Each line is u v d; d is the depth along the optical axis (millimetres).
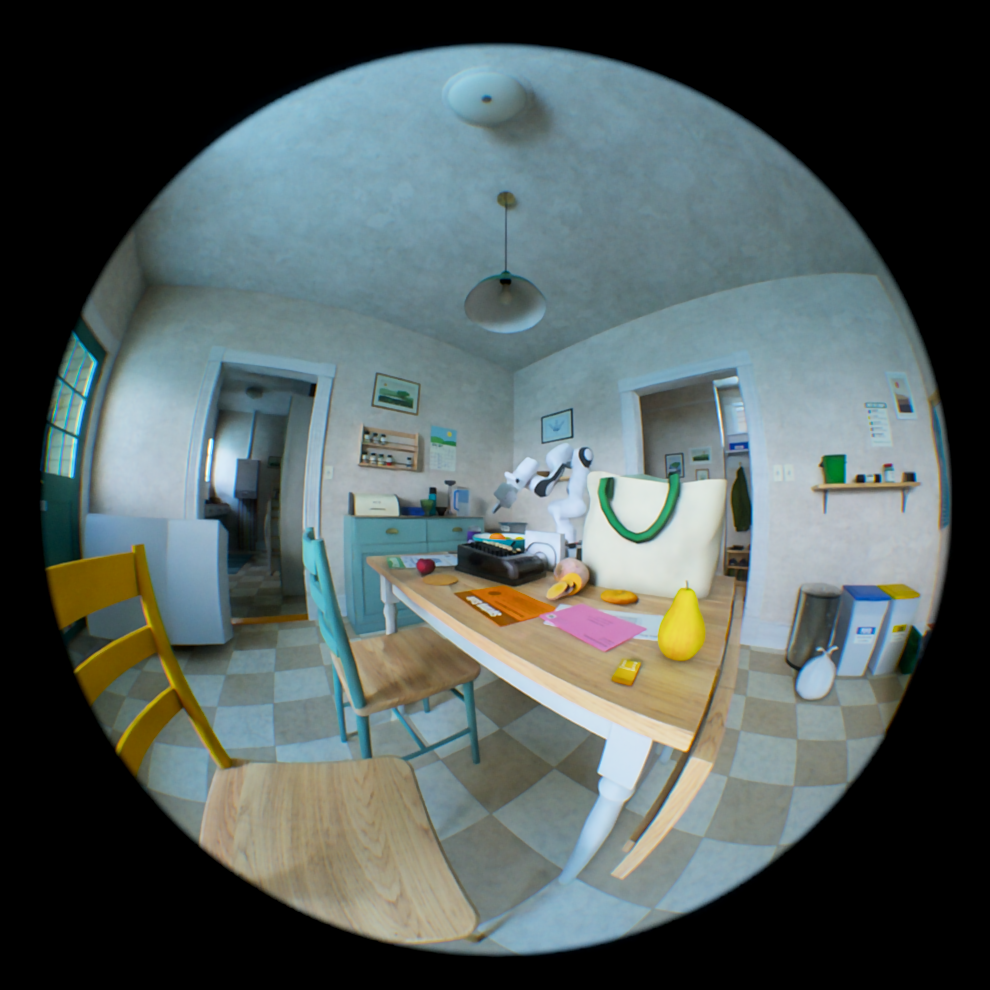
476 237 1315
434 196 966
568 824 434
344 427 2012
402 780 316
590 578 692
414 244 1337
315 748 638
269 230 863
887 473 501
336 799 235
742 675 975
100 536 472
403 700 568
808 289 772
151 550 782
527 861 311
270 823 125
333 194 791
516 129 526
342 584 1979
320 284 1545
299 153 402
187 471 1180
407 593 636
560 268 1569
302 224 933
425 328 2362
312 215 892
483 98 295
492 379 3075
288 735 651
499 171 810
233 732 525
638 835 175
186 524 1001
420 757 721
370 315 2068
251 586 2210
